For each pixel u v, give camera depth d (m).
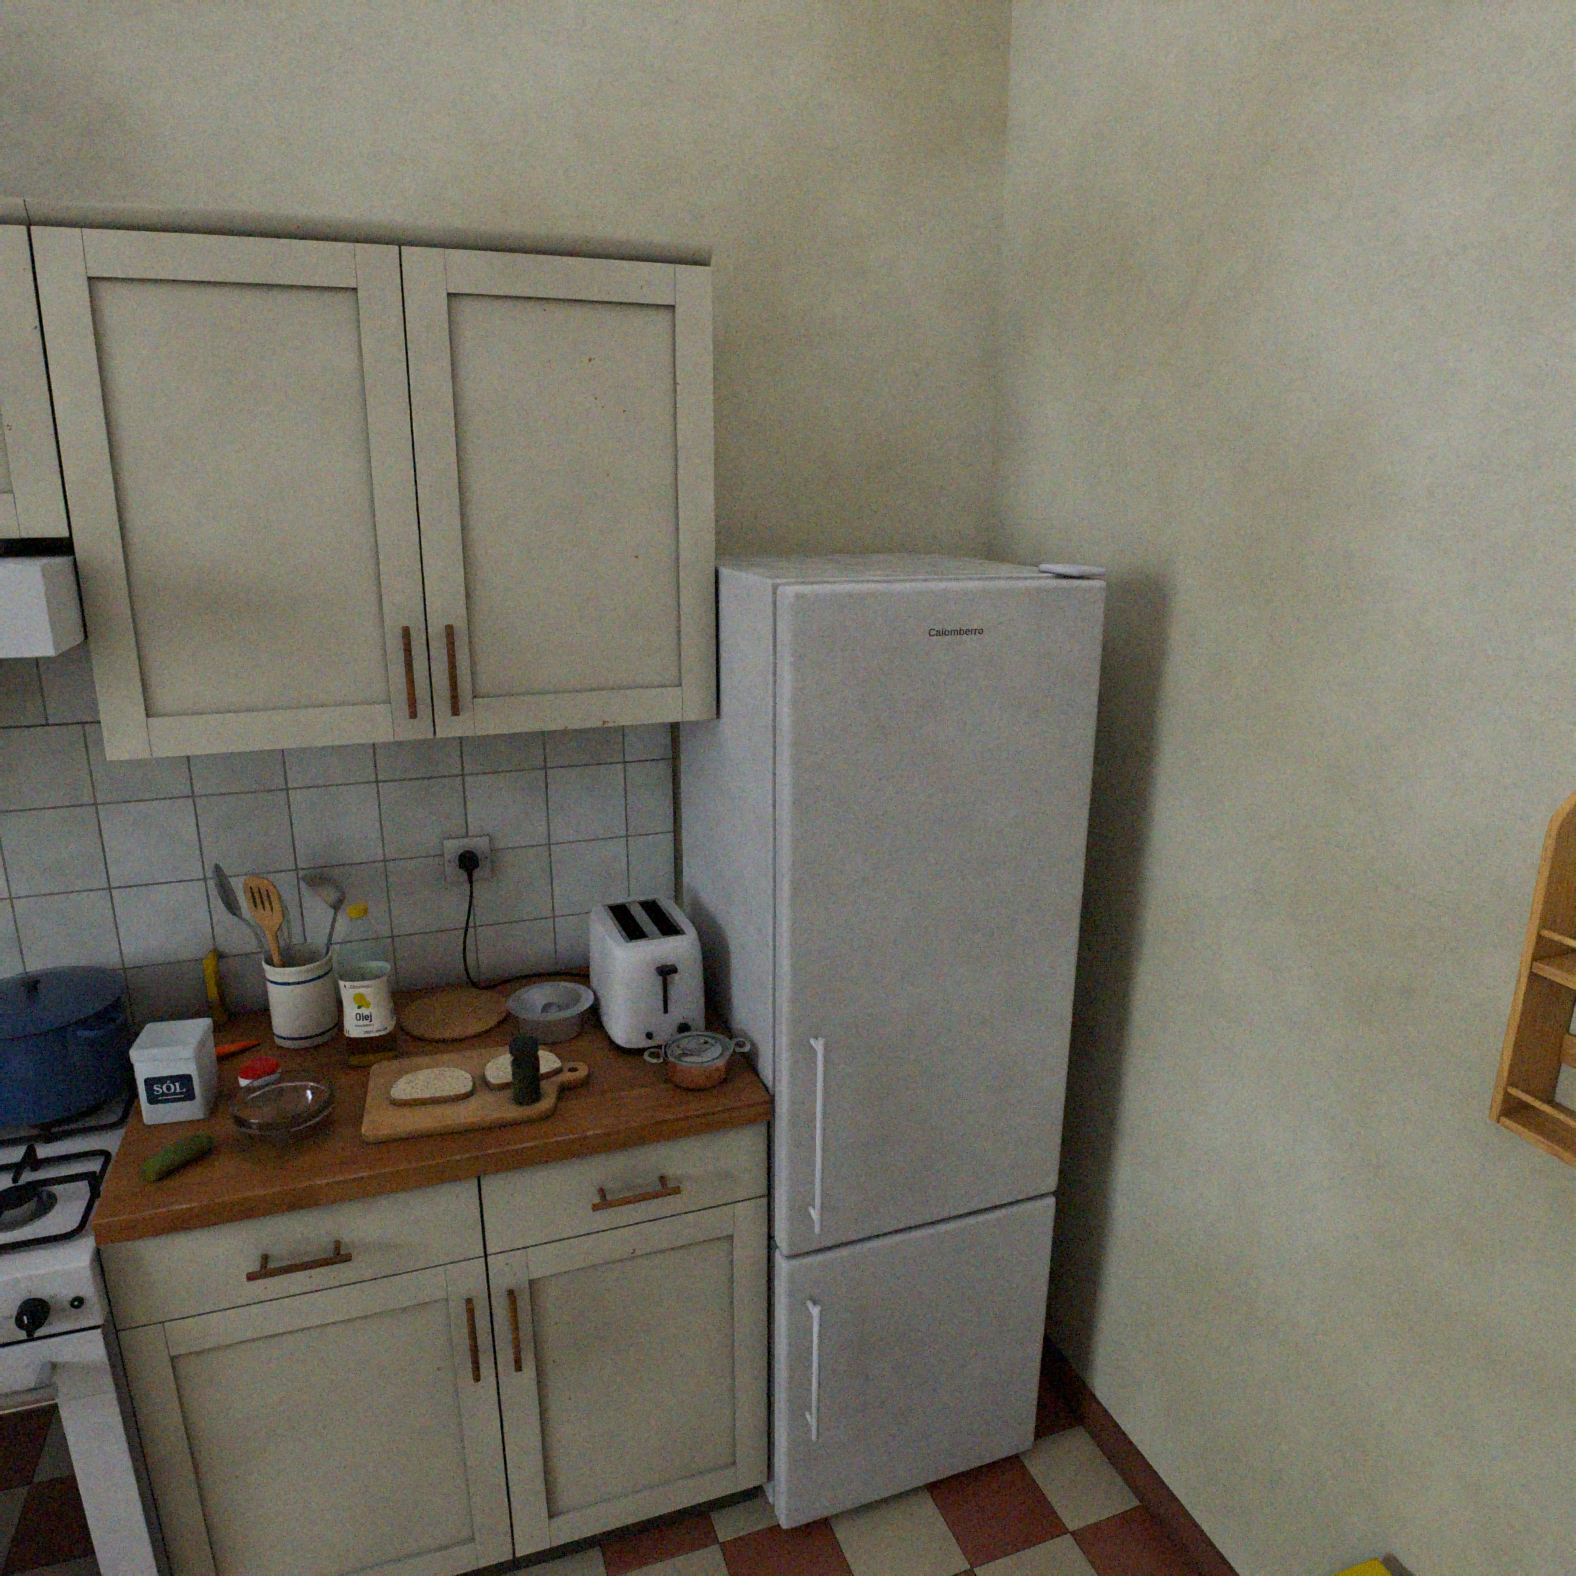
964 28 1.996
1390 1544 1.477
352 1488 1.665
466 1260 1.628
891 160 2.011
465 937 2.051
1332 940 1.504
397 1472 1.686
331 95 1.683
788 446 2.080
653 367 1.658
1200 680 1.711
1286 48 1.433
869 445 2.136
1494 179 1.183
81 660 1.752
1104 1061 2.042
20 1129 1.688
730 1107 1.700
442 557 1.614
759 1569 1.890
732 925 1.871
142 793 1.833
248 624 1.552
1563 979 1.103
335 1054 1.837
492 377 1.583
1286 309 1.481
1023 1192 1.905
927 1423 1.969
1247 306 1.547
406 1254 1.590
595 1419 1.791
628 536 1.709
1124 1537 1.950
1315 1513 1.610
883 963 1.683
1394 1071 1.422
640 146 1.858
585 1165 1.656
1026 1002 1.800
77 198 1.602
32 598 1.320
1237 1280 1.740
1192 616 1.716
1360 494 1.396
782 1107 1.696
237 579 1.532
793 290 2.010
